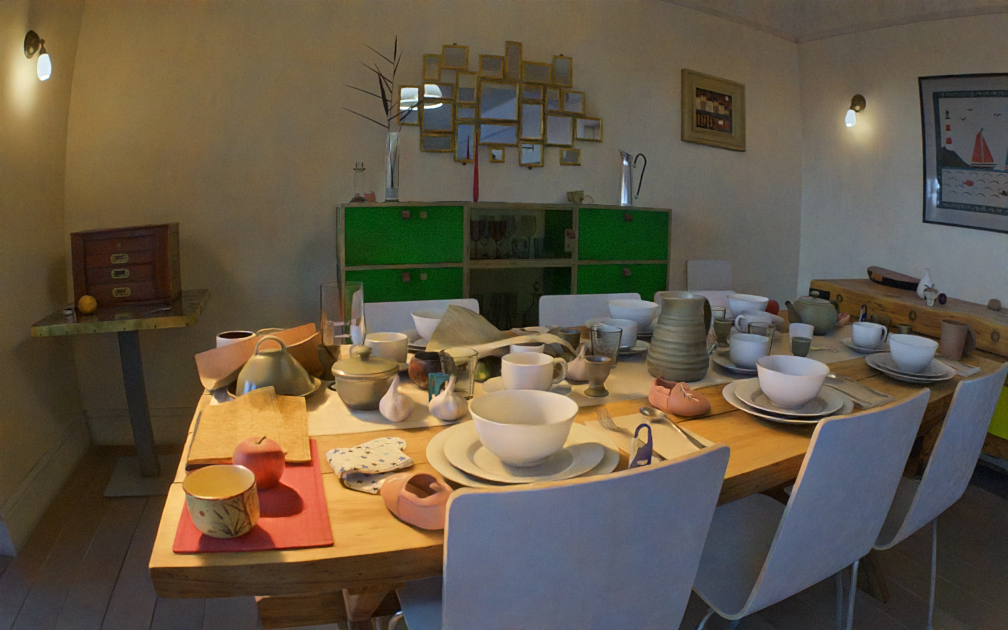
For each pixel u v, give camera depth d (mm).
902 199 2690
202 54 2178
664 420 918
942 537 1567
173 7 2067
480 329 1361
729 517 1155
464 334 1322
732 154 3227
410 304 1598
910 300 2212
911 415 777
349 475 685
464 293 2422
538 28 2698
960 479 975
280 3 2255
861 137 2921
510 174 2795
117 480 1955
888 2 2463
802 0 3136
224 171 2332
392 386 910
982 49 1929
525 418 809
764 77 3228
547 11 2696
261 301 2498
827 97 3129
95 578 1314
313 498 639
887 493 845
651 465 589
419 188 2659
